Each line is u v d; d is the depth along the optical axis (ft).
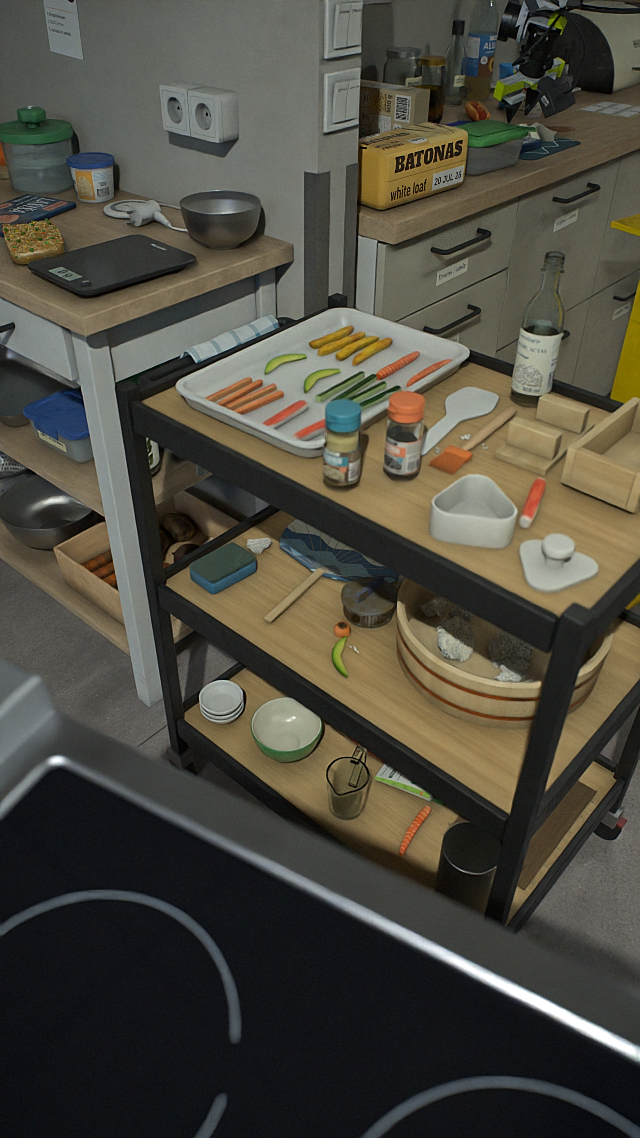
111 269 4.292
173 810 1.743
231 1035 1.414
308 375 4.005
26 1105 1.331
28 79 5.737
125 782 1.796
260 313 5.041
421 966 1.507
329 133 4.414
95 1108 1.328
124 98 5.195
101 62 5.182
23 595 6.823
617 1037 1.409
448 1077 1.368
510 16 5.523
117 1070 1.371
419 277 5.412
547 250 6.543
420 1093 1.349
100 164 5.212
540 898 4.254
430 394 3.896
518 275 6.370
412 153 4.975
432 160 5.128
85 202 5.369
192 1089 1.351
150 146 5.241
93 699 5.967
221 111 4.555
